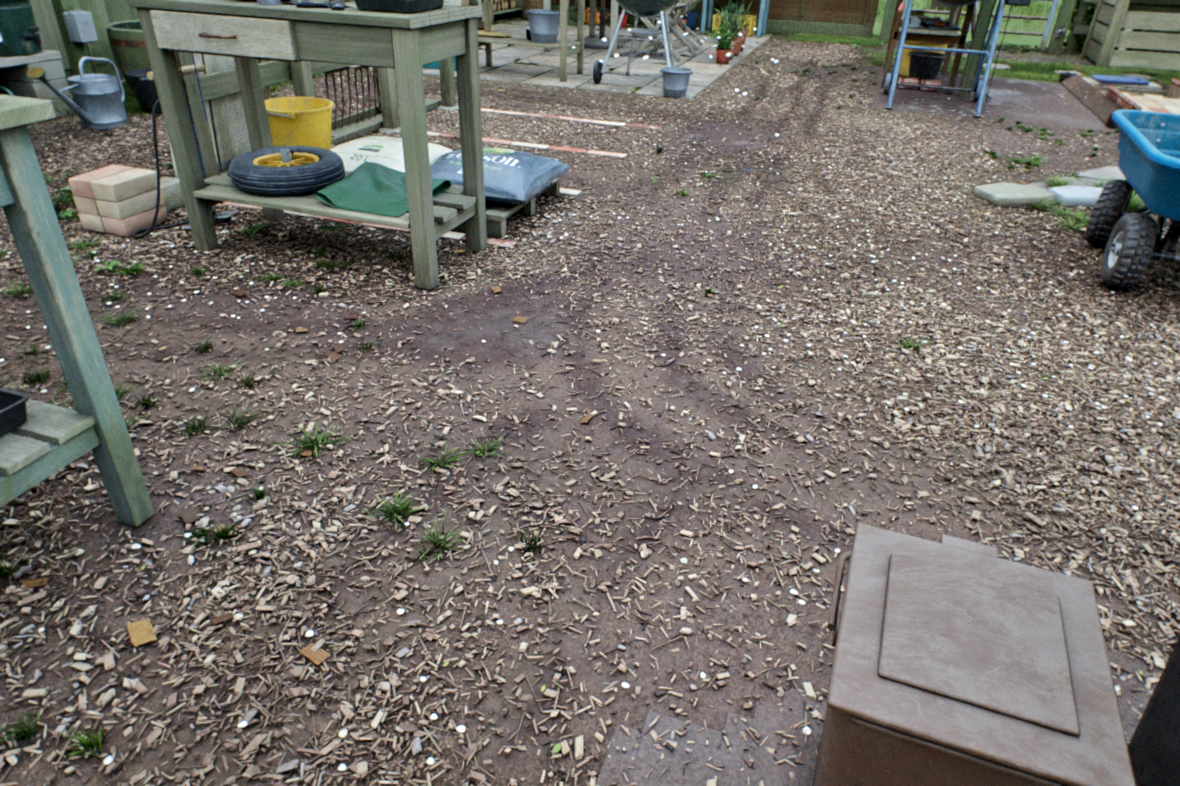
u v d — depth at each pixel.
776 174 4.011
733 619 1.423
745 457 1.863
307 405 1.997
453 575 1.497
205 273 2.682
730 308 2.592
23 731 1.178
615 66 6.880
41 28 4.840
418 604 1.432
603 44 7.780
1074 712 0.801
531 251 2.983
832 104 5.744
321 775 1.133
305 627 1.373
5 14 4.167
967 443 1.939
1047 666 0.851
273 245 2.937
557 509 1.671
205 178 3.048
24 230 1.257
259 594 1.434
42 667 1.276
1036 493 1.786
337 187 2.675
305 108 3.580
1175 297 2.784
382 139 3.423
